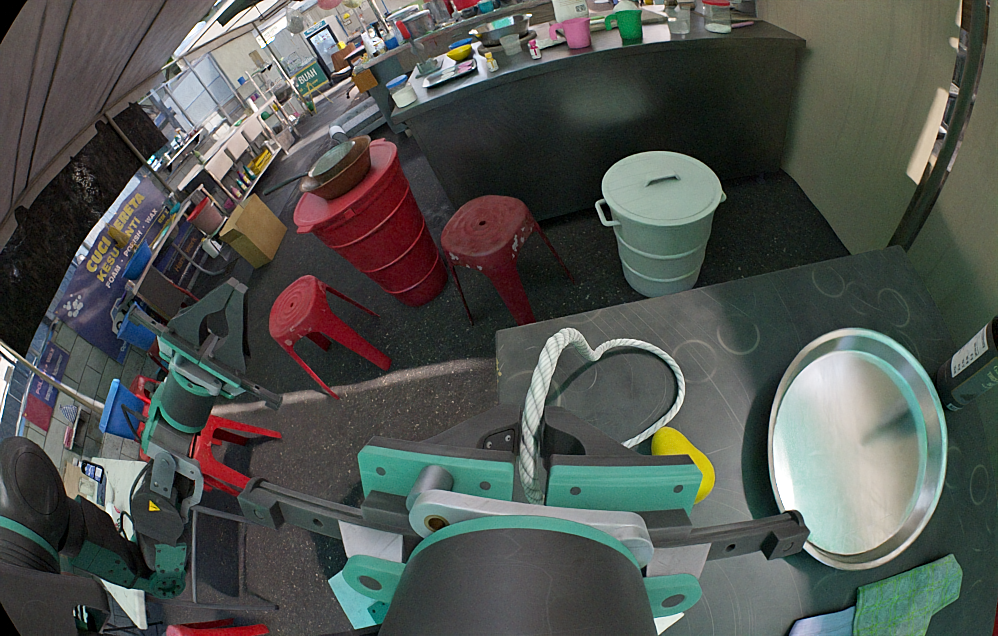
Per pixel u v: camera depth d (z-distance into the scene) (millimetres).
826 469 287
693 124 1163
